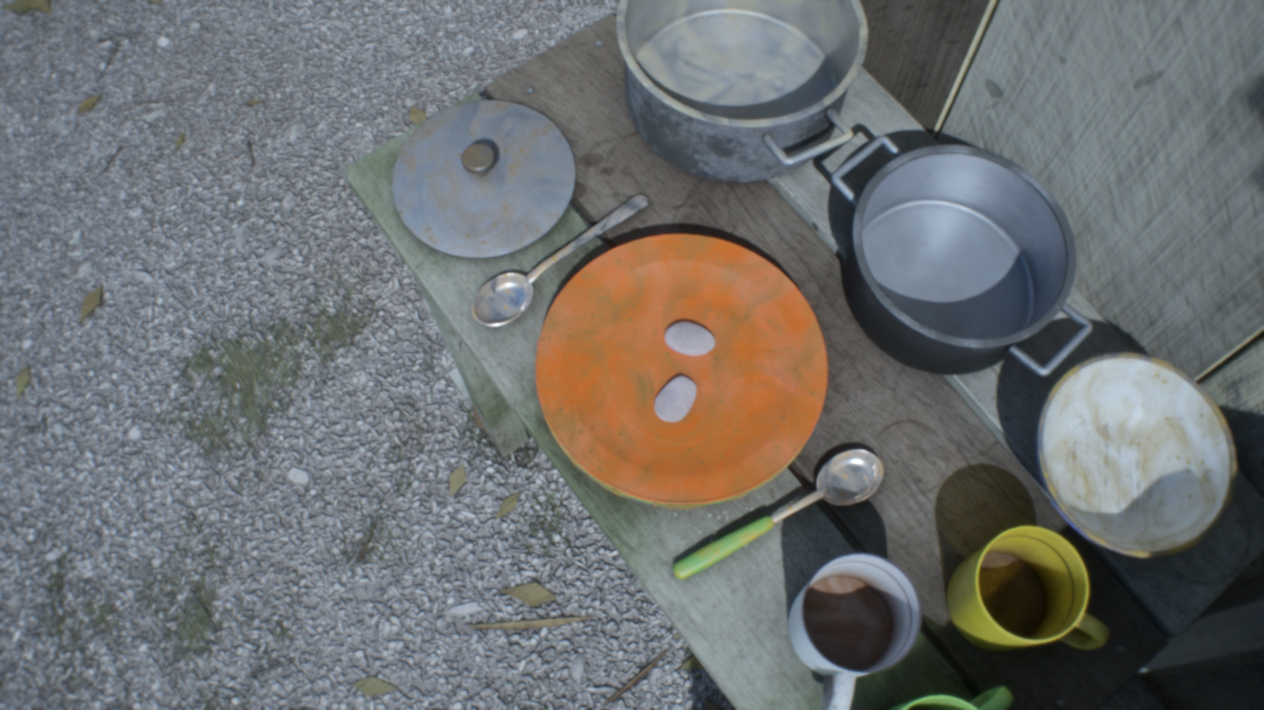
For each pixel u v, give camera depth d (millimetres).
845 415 903
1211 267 802
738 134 902
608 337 903
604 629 1469
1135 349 951
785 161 883
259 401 1594
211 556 1505
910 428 898
